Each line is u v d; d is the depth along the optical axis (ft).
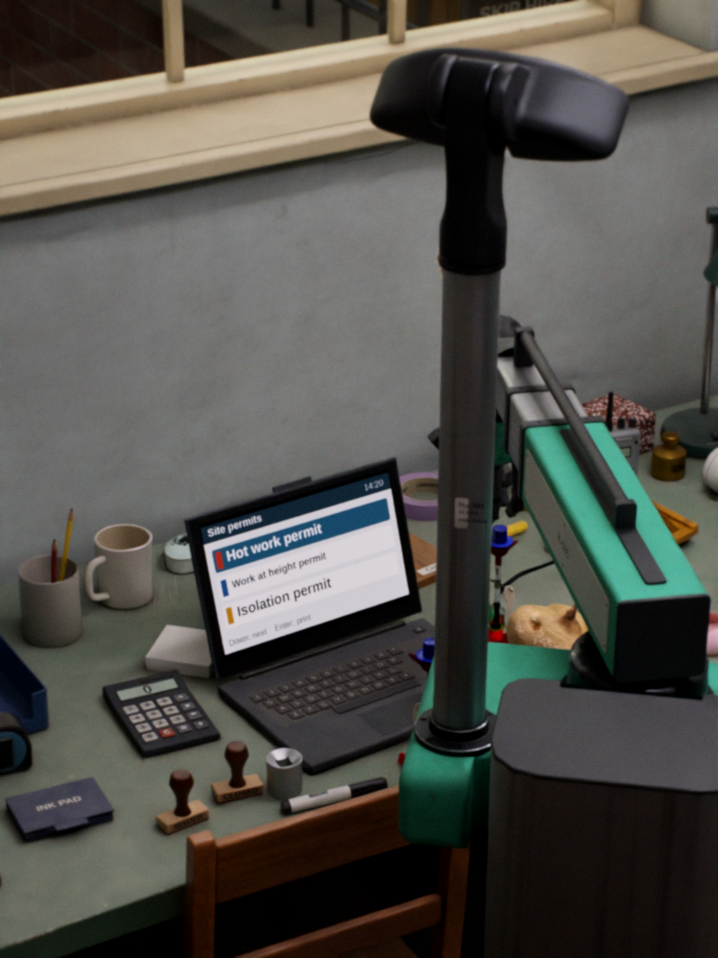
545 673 8.153
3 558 11.200
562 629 10.243
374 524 10.563
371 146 11.141
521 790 7.055
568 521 8.110
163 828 9.381
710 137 12.331
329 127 11.076
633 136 12.065
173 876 9.148
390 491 10.586
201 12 14.374
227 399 11.467
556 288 12.234
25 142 10.848
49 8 16.426
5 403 10.843
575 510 8.091
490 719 7.855
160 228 10.867
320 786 9.679
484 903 12.254
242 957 9.316
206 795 9.620
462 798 7.618
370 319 11.703
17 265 10.573
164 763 9.819
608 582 7.673
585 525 7.997
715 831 7.017
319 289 11.467
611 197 12.162
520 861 7.179
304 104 11.356
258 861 9.022
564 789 7.015
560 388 8.715
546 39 12.220
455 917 9.730
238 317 11.295
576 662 7.892
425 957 12.179
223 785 9.589
